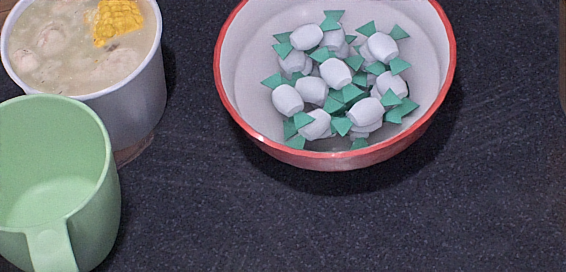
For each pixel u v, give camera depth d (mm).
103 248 776
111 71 786
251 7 827
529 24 859
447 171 806
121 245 801
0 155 788
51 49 802
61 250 709
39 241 713
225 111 847
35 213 810
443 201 795
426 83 813
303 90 809
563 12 728
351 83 841
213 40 879
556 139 811
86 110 757
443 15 800
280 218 800
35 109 775
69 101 762
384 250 781
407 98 823
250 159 825
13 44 809
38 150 802
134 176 827
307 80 811
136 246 800
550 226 779
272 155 784
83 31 809
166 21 891
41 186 819
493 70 843
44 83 790
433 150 815
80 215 726
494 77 840
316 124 793
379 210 796
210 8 894
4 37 804
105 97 782
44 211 810
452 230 784
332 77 803
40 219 808
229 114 845
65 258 709
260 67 836
